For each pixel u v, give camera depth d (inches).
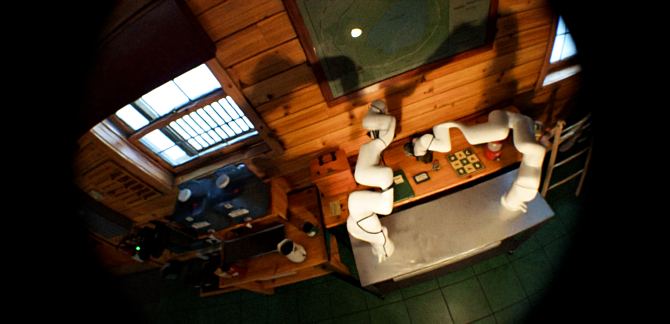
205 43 34.68
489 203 50.33
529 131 33.63
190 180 57.15
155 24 30.70
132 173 56.38
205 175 61.53
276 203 65.04
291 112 52.28
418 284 72.15
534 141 32.59
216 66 40.42
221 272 59.87
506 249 63.05
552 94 64.53
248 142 61.77
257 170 64.95
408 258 49.07
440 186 56.10
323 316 74.58
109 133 48.37
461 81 54.62
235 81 44.19
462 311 63.29
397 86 52.39
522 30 46.33
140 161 55.28
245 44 39.41
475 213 50.11
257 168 64.32
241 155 61.56
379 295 67.07
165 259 100.74
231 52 39.91
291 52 42.16
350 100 51.79
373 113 39.82
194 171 63.87
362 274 49.95
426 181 58.07
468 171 55.67
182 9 30.62
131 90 37.02
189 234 77.24
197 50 35.19
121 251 87.09
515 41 48.20
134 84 36.37
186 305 90.28
